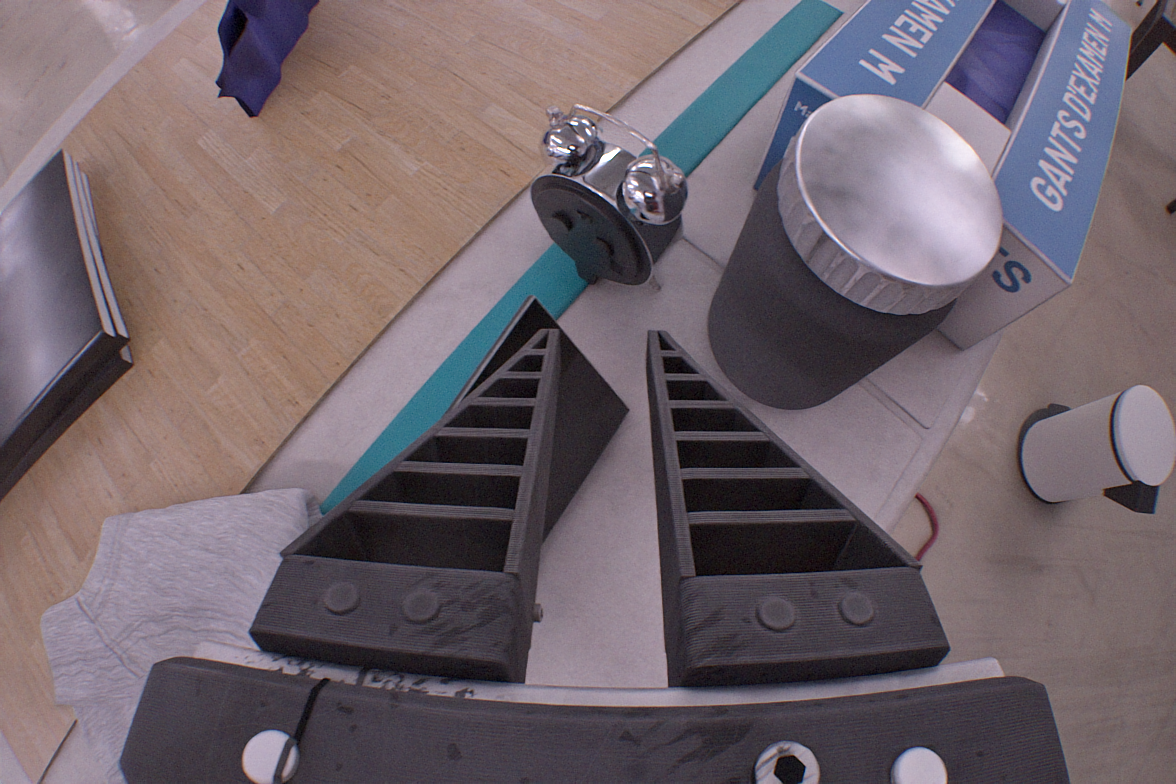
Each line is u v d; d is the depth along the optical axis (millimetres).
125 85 301
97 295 226
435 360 234
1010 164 163
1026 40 212
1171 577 807
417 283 241
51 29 1545
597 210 183
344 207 254
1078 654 797
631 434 221
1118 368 942
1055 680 789
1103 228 1035
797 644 57
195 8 322
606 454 220
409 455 87
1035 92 173
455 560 81
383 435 226
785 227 132
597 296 237
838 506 76
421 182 255
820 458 215
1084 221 156
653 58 270
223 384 233
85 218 251
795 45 273
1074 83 175
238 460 224
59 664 189
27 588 211
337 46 287
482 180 253
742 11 282
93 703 186
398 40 284
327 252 248
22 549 216
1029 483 887
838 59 177
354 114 270
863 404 219
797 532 74
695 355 228
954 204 114
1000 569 861
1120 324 968
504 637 60
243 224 256
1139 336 958
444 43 281
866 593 61
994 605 844
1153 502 621
